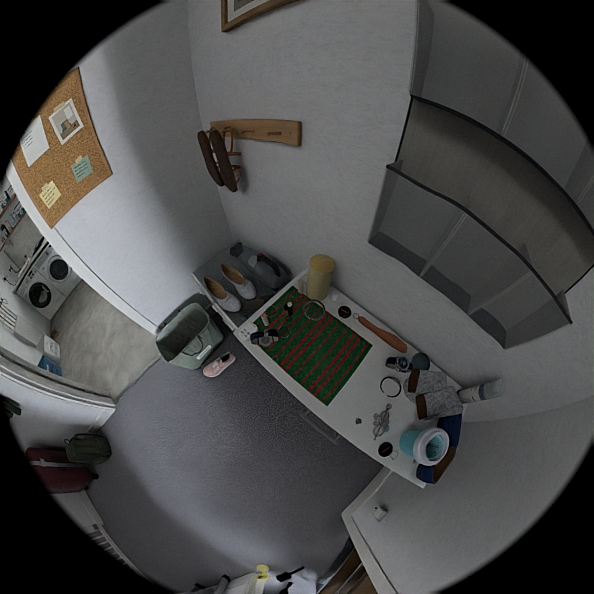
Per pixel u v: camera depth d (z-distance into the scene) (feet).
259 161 1.669
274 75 0.818
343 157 1.101
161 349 3.101
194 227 2.855
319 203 1.570
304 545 1.669
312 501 2.384
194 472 2.507
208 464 2.679
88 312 4.303
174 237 2.637
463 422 1.917
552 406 0.545
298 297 2.108
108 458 1.954
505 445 0.890
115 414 2.791
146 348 3.949
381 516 1.438
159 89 0.937
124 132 1.019
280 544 1.665
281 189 1.769
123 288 2.234
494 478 0.681
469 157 0.544
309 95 0.854
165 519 1.513
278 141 1.276
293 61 0.664
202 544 1.321
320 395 1.567
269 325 1.921
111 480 1.605
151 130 1.289
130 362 3.667
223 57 0.774
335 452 3.014
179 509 1.831
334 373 1.678
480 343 1.150
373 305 1.972
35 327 2.376
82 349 3.518
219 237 3.449
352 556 1.212
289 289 2.161
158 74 0.755
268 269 2.598
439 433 0.965
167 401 3.318
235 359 4.033
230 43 0.615
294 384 1.629
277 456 2.947
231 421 3.284
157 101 1.050
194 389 3.570
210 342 3.716
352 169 1.128
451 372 1.620
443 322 1.376
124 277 2.171
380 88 0.590
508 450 0.798
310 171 1.379
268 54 0.663
